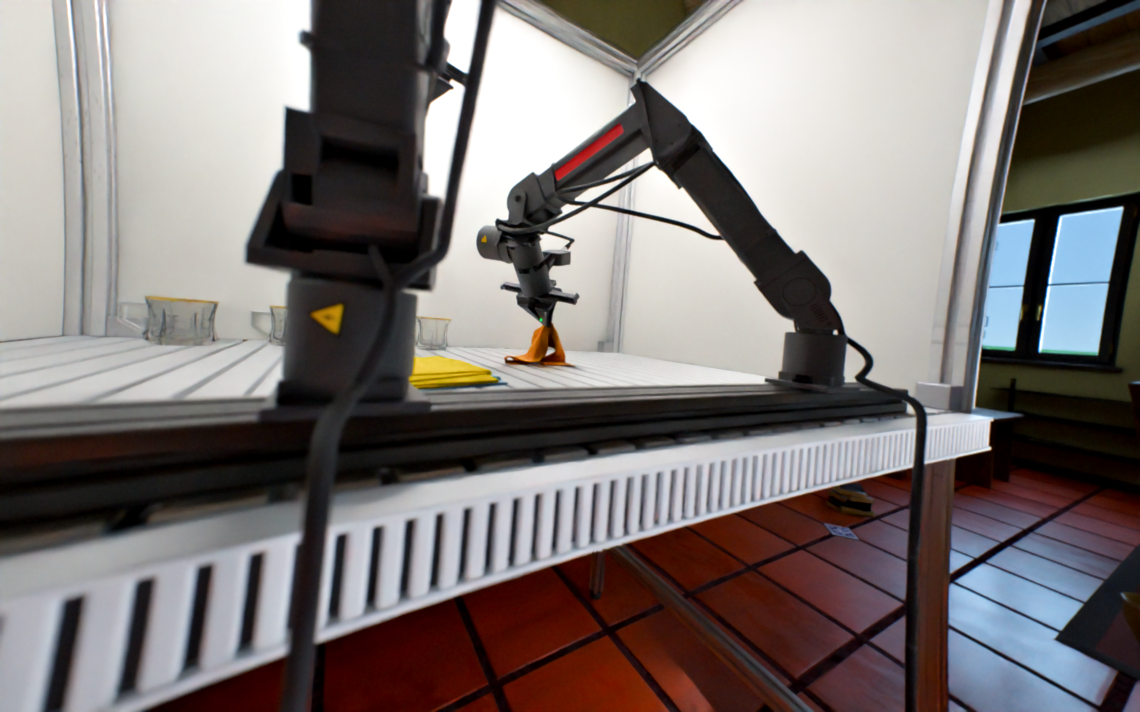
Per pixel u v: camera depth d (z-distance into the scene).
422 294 1.026
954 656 1.296
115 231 0.751
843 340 0.448
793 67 0.897
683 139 0.510
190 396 0.339
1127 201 3.332
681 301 1.126
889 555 1.828
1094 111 3.428
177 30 0.787
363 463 0.201
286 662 0.131
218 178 0.819
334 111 0.212
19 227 0.618
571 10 1.902
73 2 0.711
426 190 0.246
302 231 0.210
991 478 2.884
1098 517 2.614
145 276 0.778
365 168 0.216
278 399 0.188
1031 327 3.653
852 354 0.762
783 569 1.621
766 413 0.384
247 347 0.712
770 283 0.469
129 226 0.766
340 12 0.214
